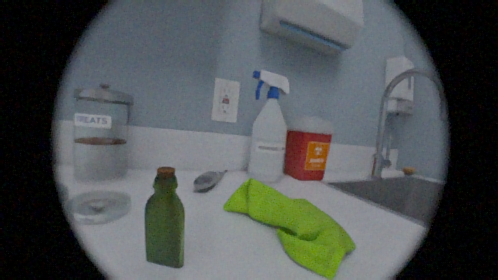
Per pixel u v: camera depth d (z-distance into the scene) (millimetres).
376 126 712
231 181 383
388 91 518
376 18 667
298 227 175
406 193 613
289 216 188
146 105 402
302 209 191
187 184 334
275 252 166
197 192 301
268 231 204
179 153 424
